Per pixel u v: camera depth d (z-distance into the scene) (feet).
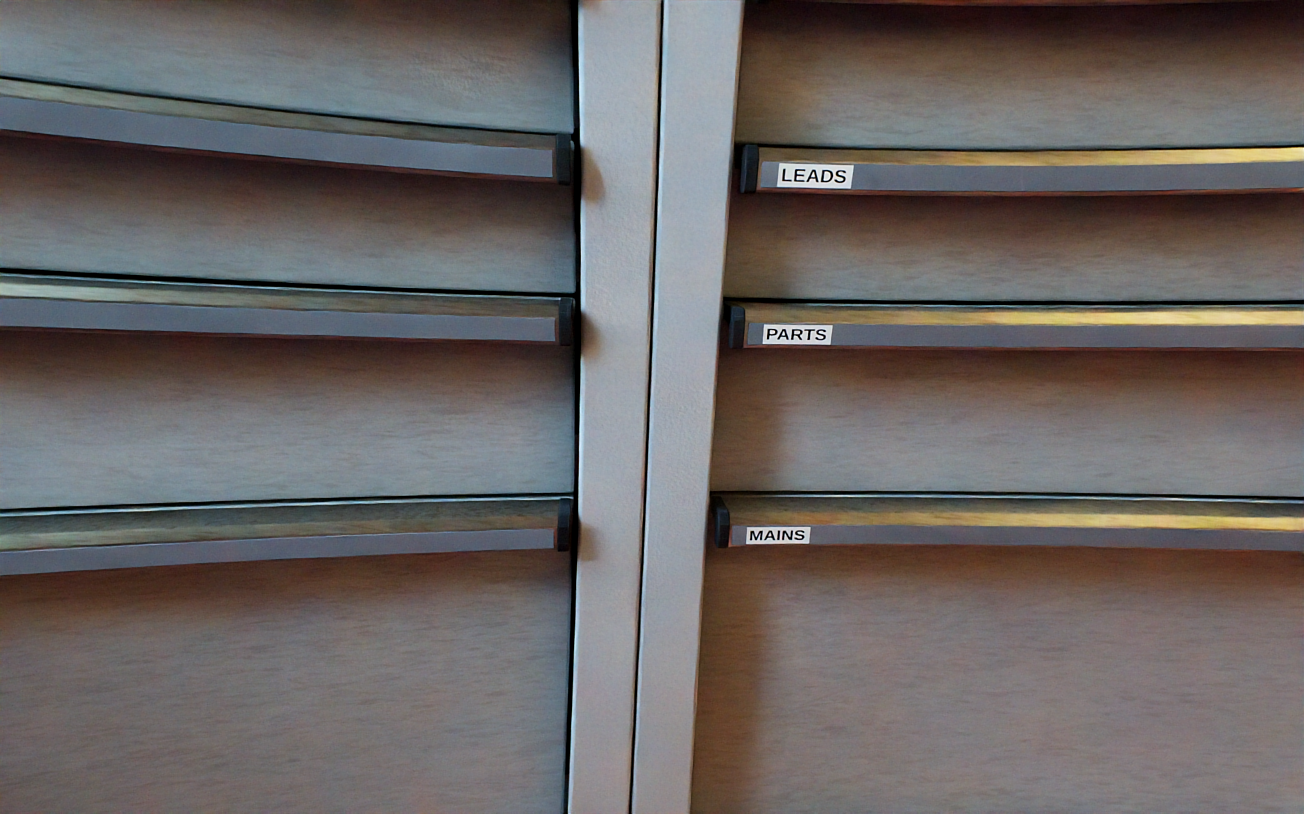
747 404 1.598
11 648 1.581
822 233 1.507
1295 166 1.466
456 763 1.777
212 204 1.380
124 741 1.664
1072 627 1.852
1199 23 1.476
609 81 1.313
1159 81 1.497
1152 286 1.617
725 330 1.544
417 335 1.378
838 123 1.449
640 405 1.491
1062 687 1.898
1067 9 1.441
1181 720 1.955
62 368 1.437
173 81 1.324
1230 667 1.922
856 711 1.861
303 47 1.326
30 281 1.331
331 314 1.353
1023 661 1.867
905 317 1.478
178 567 1.569
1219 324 1.546
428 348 1.490
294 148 1.272
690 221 1.394
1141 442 1.724
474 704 1.739
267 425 1.503
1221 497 1.804
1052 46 1.456
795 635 1.783
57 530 1.444
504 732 1.769
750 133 1.436
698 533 1.590
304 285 3.022
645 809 1.775
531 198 1.427
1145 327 1.530
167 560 1.455
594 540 1.568
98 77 1.315
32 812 1.685
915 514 1.618
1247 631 1.897
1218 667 1.919
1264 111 1.536
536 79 1.372
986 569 1.784
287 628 1.633
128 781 1.691
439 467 1.565
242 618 1.615
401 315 1.365
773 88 1.419
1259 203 1.588
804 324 1.452
